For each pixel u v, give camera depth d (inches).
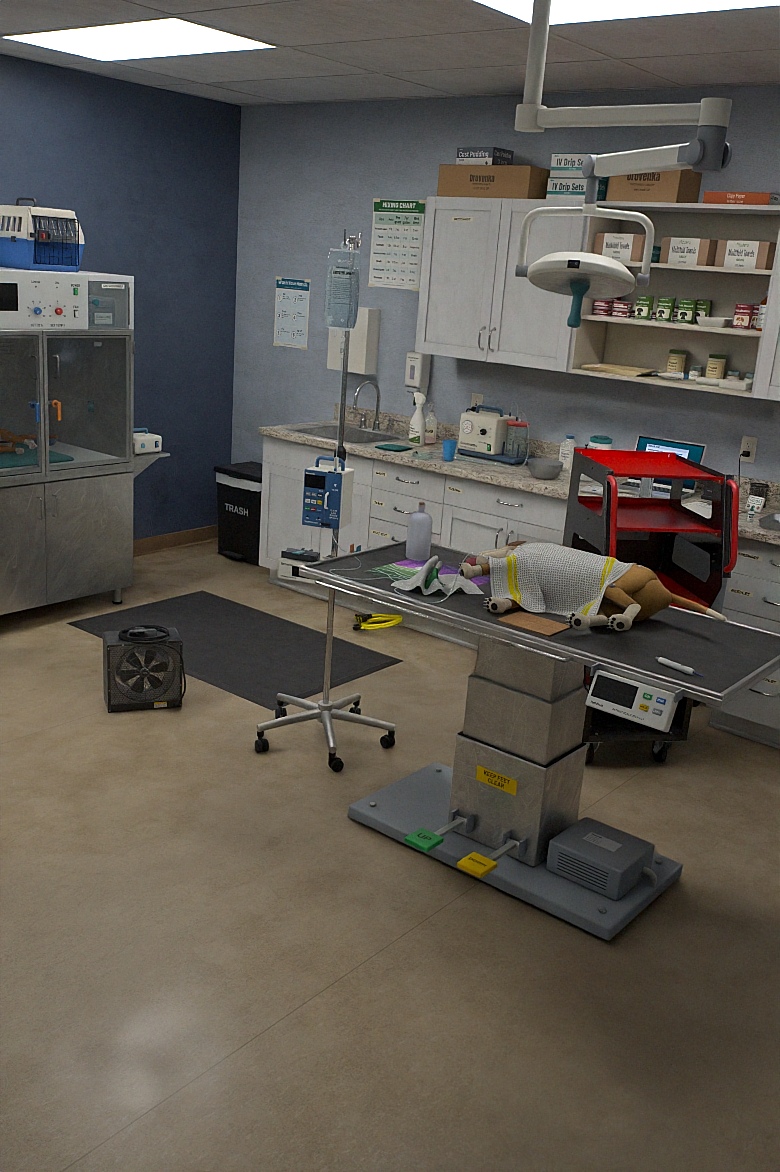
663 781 163.50
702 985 116.60
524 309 202.00
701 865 140.65
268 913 123.50
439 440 234.09
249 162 255.29
